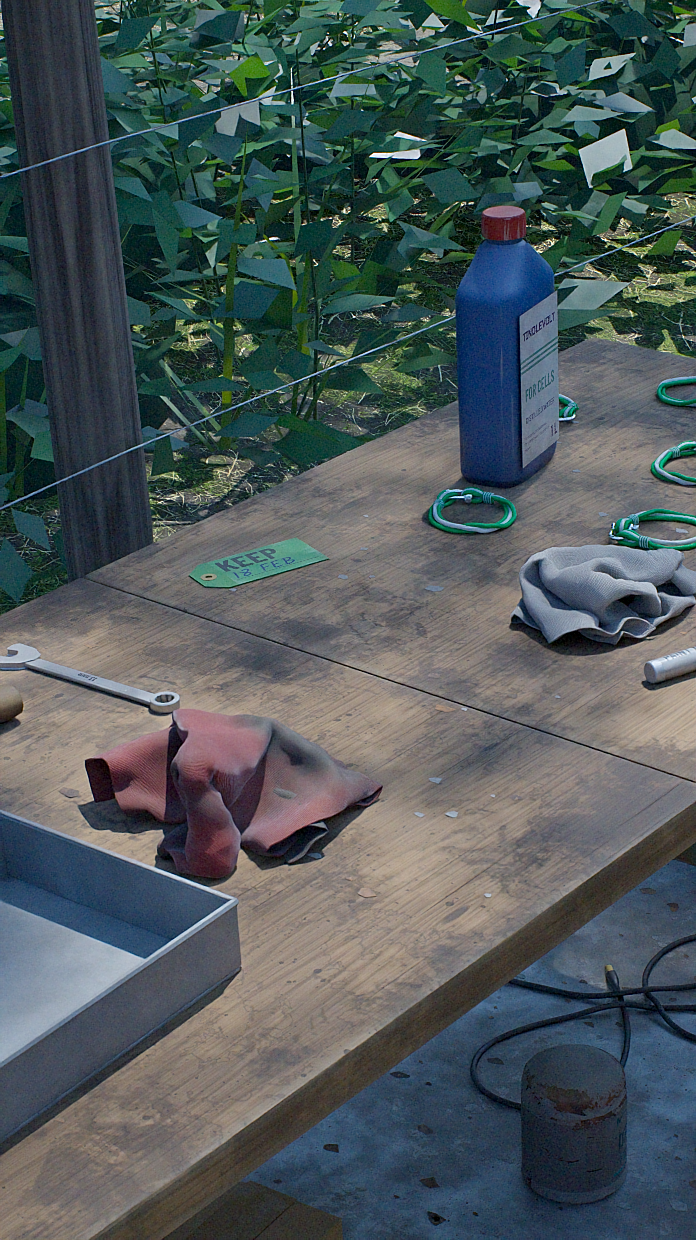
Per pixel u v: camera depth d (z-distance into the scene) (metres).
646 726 1.754
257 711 1.803
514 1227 2.131
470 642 1.892
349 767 1.719
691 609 1.927
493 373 2.122
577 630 1.896
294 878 1.587
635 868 1.614
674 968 2.484
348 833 1.636
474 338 2.117
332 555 2.055
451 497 2.140
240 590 1.999
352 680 1.842
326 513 2.138
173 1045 1.424
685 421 2.300
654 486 2.159
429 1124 2.269
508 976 1.524
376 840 1.626
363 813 1.660
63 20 2.048
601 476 2.186
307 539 2.088
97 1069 1.401
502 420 2.139
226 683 1.847
